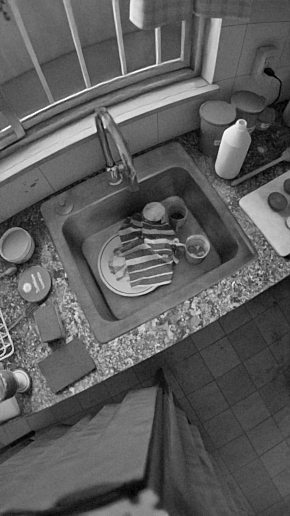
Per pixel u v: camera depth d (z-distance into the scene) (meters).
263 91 0.867
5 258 0.735
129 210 0.974
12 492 0.251
